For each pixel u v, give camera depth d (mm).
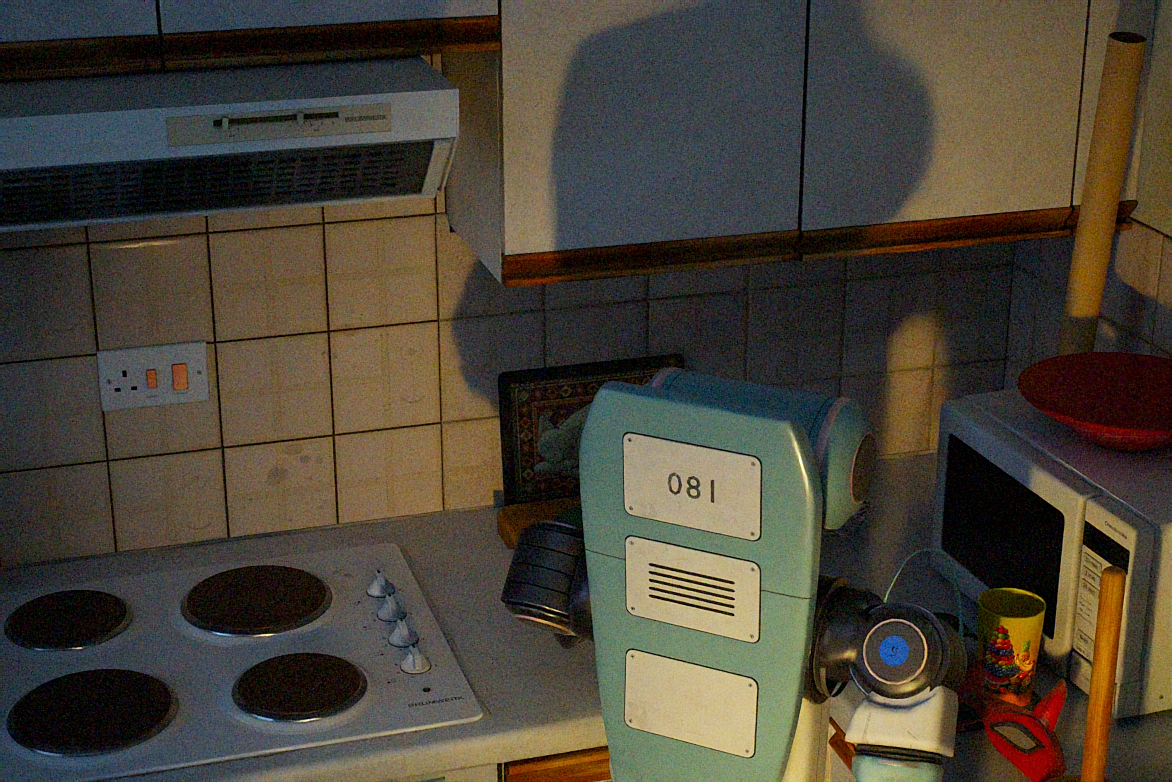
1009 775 2248
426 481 2884
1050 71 2618
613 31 2417
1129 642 2301
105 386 2681
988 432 2528
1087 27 2616
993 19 2567
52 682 2396
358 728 2326
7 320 2620
